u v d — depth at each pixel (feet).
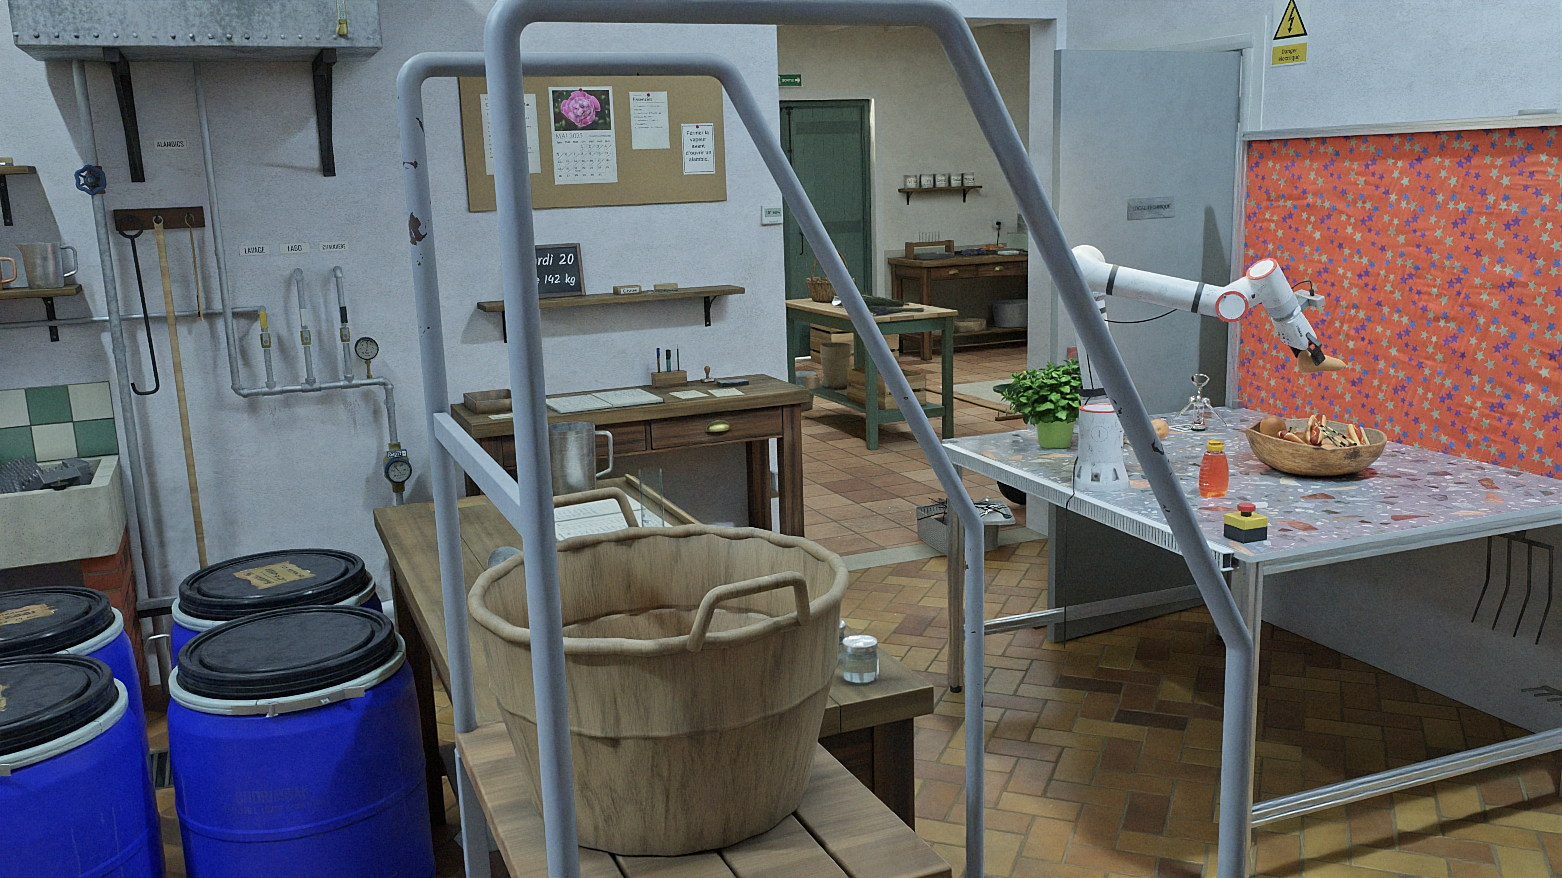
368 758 8.378
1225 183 15.347
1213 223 15.362
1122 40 17.032
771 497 17.666
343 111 14.676
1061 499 11.348
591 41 15.613
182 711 8.241
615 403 15.116
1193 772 12.009
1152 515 10.395
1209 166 15.175
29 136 13.541
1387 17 13.225
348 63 14.606
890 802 7.041
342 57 13.957
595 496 5.426
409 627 11.062
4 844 7.387
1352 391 13.110
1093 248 11.527
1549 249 10.928
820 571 5.092
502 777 5.156
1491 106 12.266
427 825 9.080
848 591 17.449
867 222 38.785
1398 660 14.011
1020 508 21.334
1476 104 12.408
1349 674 14.130
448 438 4.939
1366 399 12.951
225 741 8.055
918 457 25.285
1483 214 11.484
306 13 12.774
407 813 8.736
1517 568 12.559
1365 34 13.497
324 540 15.450
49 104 13.559
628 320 16.423
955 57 3.874
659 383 16.343
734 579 5.459
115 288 13.810
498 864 9.553
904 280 39.295
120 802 7.934
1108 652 14.986
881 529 20.370
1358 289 12.897
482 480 4.307
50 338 13.950
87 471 13.756
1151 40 16.512
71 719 7.695
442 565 5.431
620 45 15.757
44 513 12.702
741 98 5.552
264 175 14.478
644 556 5.489
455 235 15.402
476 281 15.595
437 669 8.860
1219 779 11.866
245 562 10.550
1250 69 14.970
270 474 15.076
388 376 15.395
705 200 16.491
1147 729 12.951
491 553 8.873
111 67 12.402
